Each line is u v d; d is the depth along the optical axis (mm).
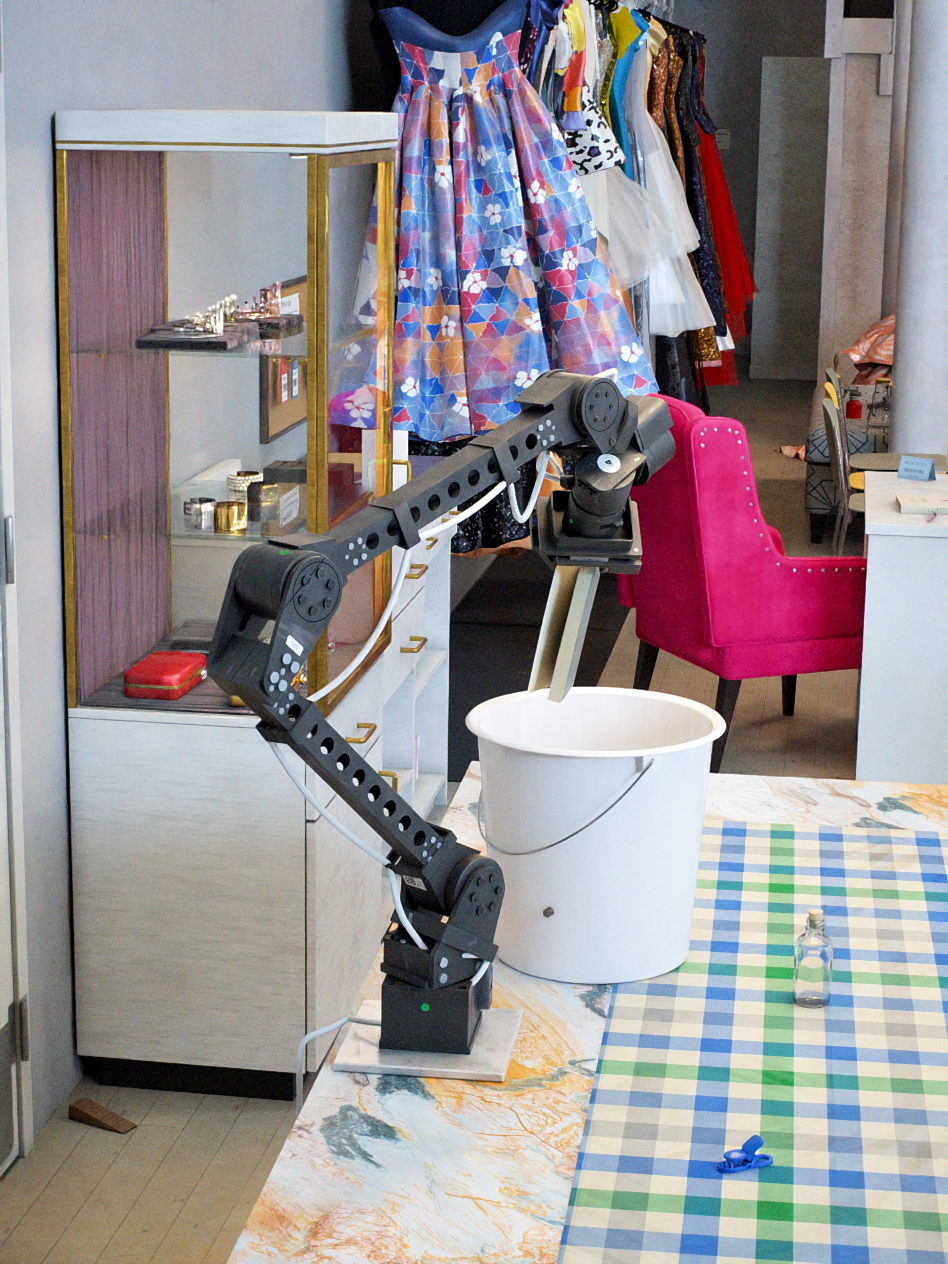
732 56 16897
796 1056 2322
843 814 3117
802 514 10650
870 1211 1997
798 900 2776
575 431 2311
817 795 3201
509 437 2249
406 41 6033
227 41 5104
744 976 2533
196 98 4887
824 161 15417
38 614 4078
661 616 6670
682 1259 1910
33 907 4127
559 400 2287
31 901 4115
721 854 2942
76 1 4102
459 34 6105
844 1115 2187
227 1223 3886
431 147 6081
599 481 2338
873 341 12464
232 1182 4033
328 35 6074
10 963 4014
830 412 8362
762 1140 2075
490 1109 2192
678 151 11497
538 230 6098
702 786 2512
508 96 6045
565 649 2489
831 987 2504
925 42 9147
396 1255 1911
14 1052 4052
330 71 6120
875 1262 1908
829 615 6517
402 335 6150
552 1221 1974
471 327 6141
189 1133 4221
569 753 2417
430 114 6088
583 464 2348
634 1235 1949
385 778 5218
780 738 6906
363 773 2224
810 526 10353
